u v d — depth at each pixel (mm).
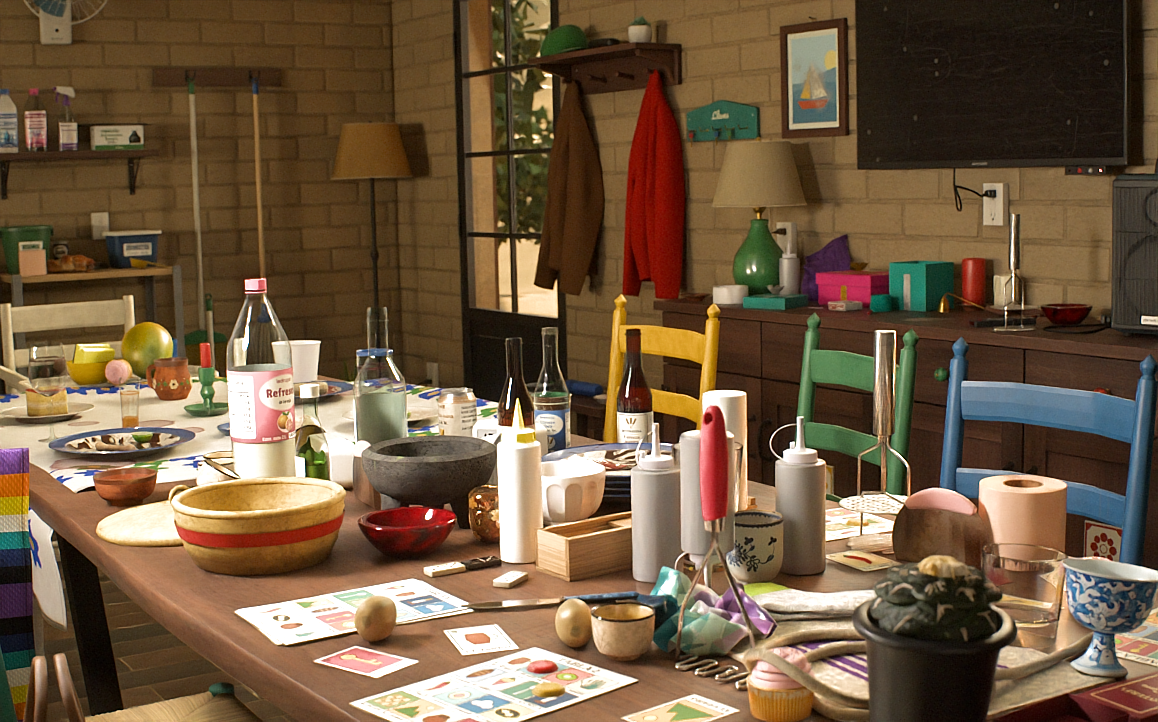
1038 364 3376
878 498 1929
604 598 1673
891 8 4182
